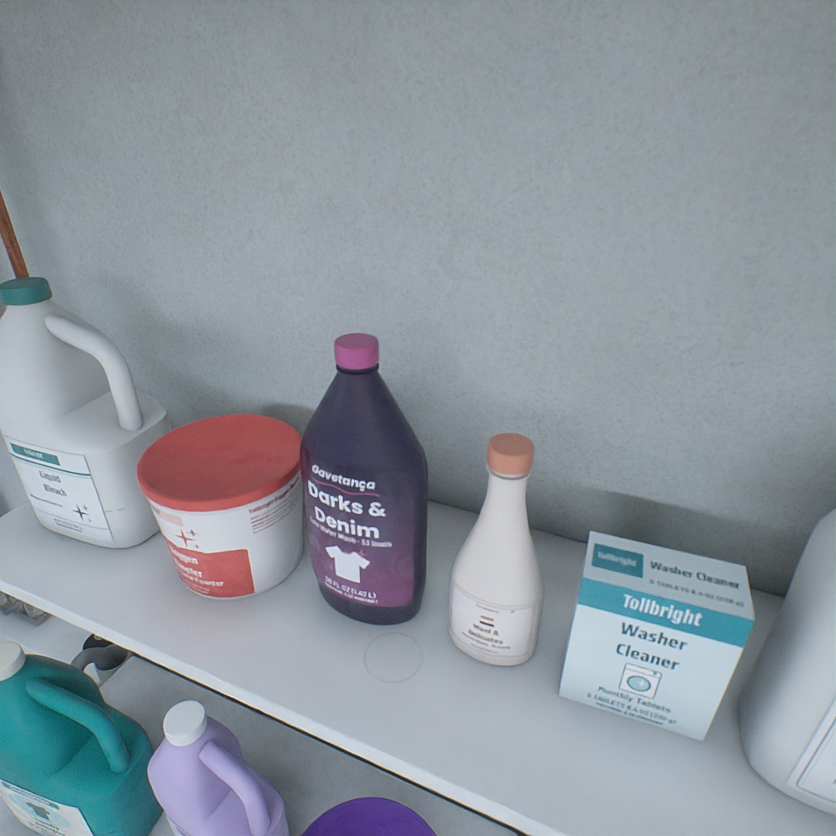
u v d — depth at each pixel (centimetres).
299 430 73.6
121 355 55.7
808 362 46.5
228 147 58.9
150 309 74.4
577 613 42.3
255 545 53.1
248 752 84.5
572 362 54.6
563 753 43.2
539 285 52.5
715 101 41.2
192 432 58.4
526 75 45.2
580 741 44.0
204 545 51.6
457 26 45.6
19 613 120.1
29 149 70.1
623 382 53.4
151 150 62.9
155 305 73.7
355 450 44.0
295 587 57.5
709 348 49.0
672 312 48.9
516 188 49.4
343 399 43.4
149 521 62.6
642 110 43.2
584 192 47.4
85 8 58.2
